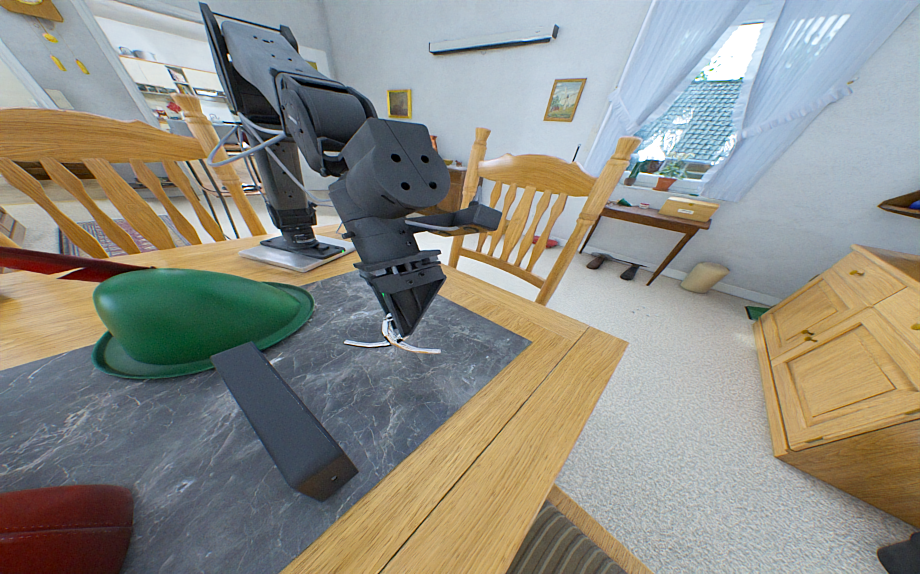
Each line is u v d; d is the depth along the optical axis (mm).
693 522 744
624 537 702
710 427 1017
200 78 5910
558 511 418
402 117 3189
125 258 539
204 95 6287
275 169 432
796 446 874
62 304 401
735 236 1904
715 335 1566
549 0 1883
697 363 1334
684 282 2097
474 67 2427
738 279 2017
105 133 557
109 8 4386
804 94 1412
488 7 2128
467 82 2536
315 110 200
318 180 4038
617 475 836
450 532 208
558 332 447
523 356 388
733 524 748
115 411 267
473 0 2168
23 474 216
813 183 1571
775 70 1428
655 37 1614
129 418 262
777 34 1376
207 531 196
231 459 238
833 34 1289
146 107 2641
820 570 677
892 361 800
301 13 3040
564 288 1929
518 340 418
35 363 307
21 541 141
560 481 806
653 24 1595
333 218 2922
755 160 1651
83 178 3481
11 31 2020
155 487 216
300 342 373
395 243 248
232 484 222
